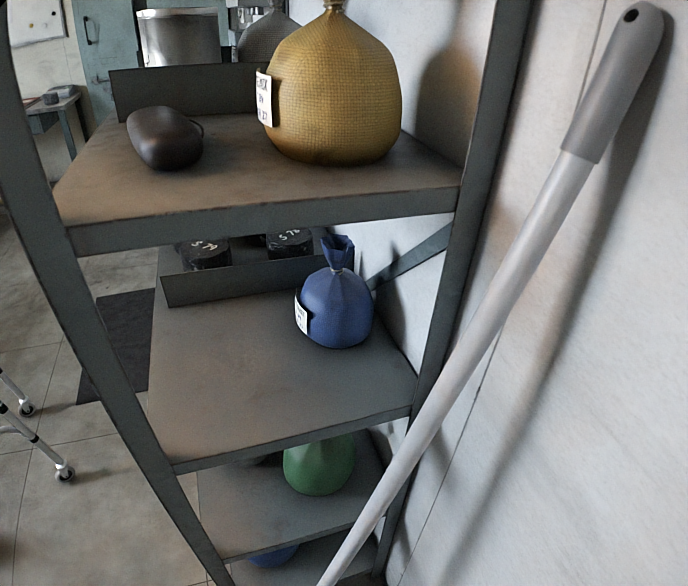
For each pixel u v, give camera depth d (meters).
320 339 0.633
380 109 0.361
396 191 0.350
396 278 0.638
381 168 0.395
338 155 0.376
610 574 0.301
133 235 0.296
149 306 1.986
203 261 0.743
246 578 0.975
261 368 0.613
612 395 0.286
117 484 1.246
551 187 0.251
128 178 0.350
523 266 0.276
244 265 0.718
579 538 0.335
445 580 0.648
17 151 0.230
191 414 0.539
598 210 0.272
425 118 0.471
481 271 0.420
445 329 0.486
